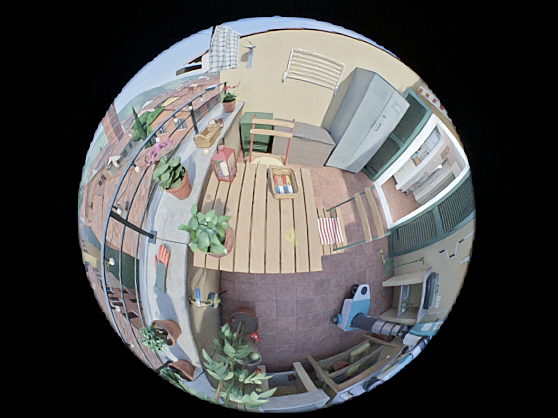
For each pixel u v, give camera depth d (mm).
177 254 449
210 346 463
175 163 378
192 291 513
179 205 540
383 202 1830
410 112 523
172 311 325
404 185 1964
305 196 705
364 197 1770
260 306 1025
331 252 876
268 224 612
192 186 593
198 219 370
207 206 601
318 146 1450
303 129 1398
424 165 1146
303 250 585
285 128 1342
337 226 960
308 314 1034
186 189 516
